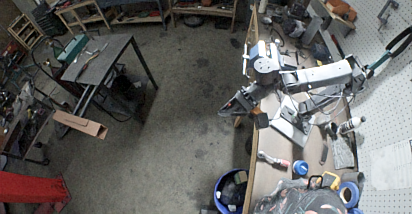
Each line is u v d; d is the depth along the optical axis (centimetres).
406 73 24.0
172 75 201.8
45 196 95.0
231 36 238.6
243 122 166.5
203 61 211.7
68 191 128.7
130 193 133.9
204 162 148.3
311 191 33.6
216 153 152.0
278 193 43.6
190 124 168.0
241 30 247.4
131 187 136.9
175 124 168.7
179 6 220.6
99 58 101.0
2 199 45.0
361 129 50.4
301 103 54.5
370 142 42.8
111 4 206.1
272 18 104.7
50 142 159.8
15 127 88.6
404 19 19.2
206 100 181.4
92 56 103.5
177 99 183.7
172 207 128.0
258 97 42.0
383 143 34.8
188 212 125.5
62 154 151.9
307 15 112.4
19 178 73.9
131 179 140.9
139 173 144.0
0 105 70.4
